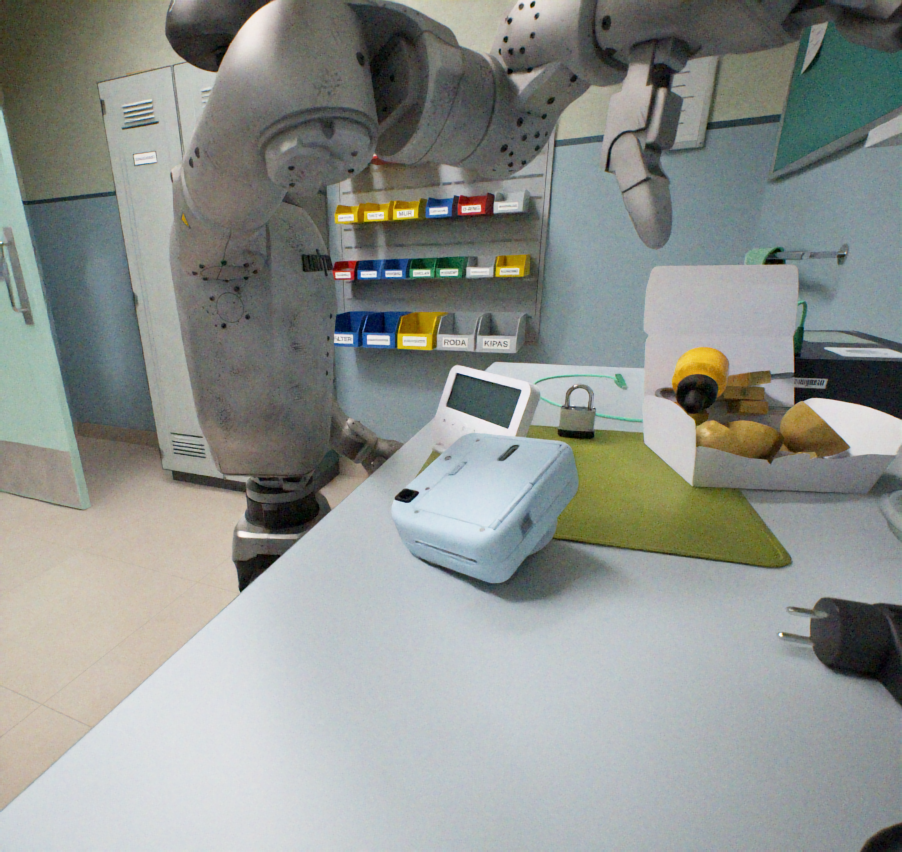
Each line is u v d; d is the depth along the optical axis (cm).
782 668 28.0
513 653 29.7
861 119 106.4
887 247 92.7
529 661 29.1
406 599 34.8
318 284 53.0
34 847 20.4
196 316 49.8
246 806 21.7
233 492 262.1
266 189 31.9
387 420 259.5
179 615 170.0
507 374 102.1
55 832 20.9
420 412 250.9
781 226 153.0
